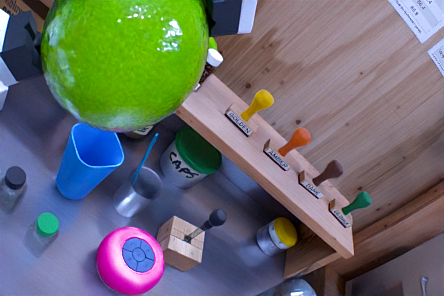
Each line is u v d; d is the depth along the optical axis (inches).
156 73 3.35
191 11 3.36
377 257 27.87
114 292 15.22
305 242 25.20
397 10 19.36
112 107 3.46
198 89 19.23
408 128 24.28
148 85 3.39
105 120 3.67
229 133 18.71
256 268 23.04
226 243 22.52
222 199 24.92
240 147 18.65
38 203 15.04
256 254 23.90
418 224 24.67
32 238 13.84
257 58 24.19
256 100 18.41
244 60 24.51
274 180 19.11
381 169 27.08
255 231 25.35
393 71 22.05
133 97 3.42
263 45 23.49
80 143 15.91
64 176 15.16
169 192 21.71
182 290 17.98
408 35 20.18
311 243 24.48
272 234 23.72
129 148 21.49
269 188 19.05
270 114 26.67
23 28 3.33
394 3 19.14
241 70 25.04
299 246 25.48
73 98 3.41
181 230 18.18
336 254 21.59
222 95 20.79
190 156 20.87
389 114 24.08
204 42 3.75
